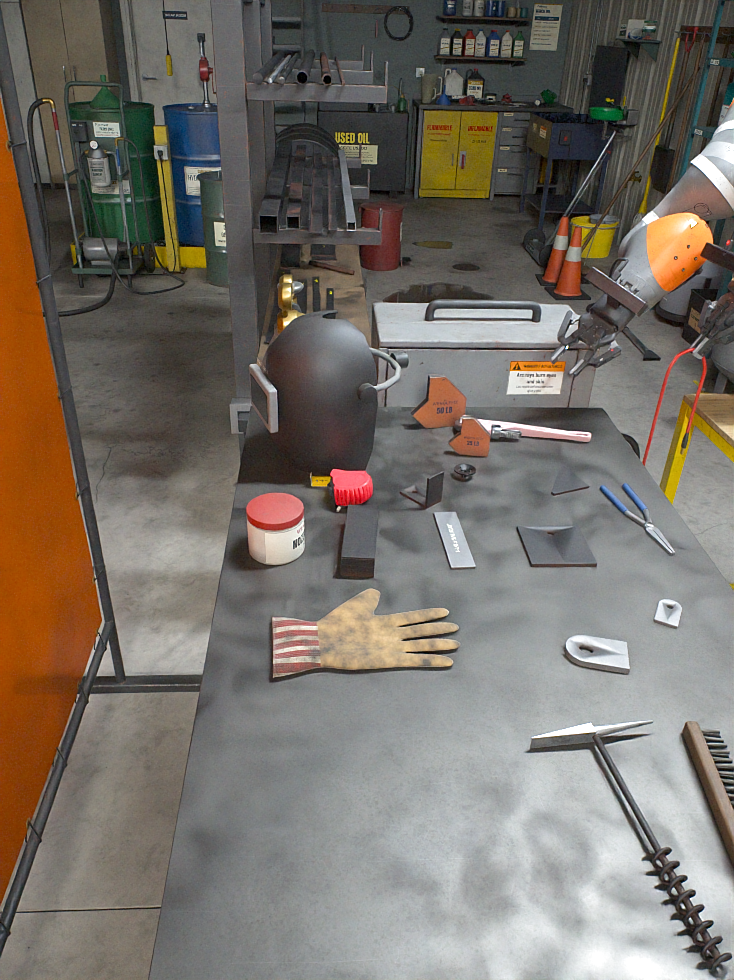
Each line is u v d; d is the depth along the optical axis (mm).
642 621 1069
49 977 1467
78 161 4992
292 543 1143
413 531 1241
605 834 786
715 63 4166
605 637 1039
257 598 1088
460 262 5870
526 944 690
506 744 880
